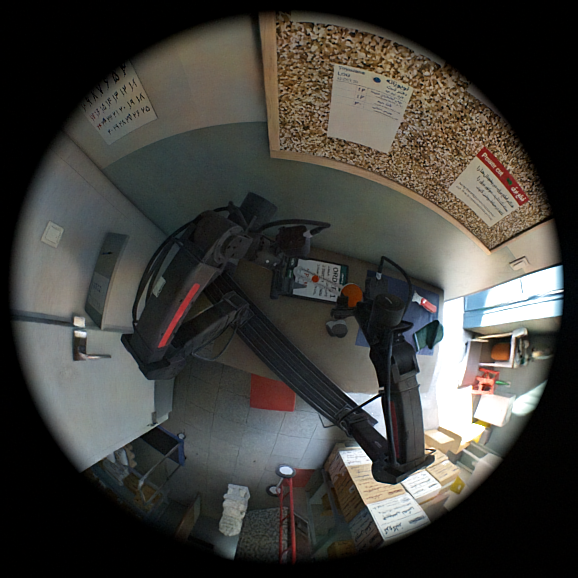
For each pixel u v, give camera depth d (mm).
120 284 642
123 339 182
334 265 668
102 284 413
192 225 208
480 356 1167
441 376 1186
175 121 197
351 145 231
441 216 295
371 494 357
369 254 633
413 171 222
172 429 1089
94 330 420
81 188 216
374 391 561
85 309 387
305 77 108
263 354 574
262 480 955
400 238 466
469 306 1243
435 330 581
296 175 366
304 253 282
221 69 89
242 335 583
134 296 772
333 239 613
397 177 258
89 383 314
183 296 205
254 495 857
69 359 226
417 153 177
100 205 366
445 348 1261
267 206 261
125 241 456
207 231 205
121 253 450
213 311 401
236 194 484
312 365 558
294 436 1128
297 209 501
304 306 646
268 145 288
